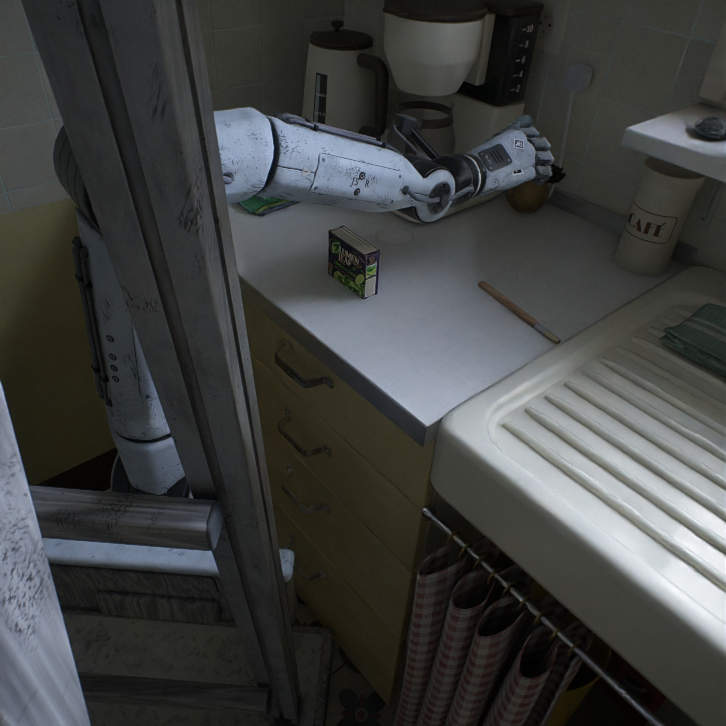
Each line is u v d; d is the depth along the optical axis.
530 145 0.886
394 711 1.289
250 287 0.916
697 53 0.903
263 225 1.054
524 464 0.673
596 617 0.609
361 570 1.051
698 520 0.628
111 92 0.247
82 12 0.223
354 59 1.172
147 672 1.157
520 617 0.739
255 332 1.014
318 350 0.831
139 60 0.231
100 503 0.468
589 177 1.105
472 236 1.061
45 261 1.258
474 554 0.772
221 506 0.501
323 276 0.941
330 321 0.855
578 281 0.967
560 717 1.001
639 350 0.839
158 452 0.737
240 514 0.503
